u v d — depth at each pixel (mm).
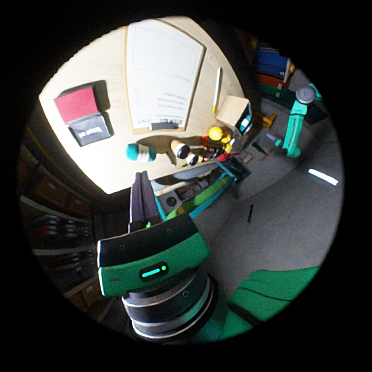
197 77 108
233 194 3603
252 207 1936
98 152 148
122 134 162
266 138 1552
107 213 1691
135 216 57
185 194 3096
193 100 177
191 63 66
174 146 258
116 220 1841
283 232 470
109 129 128
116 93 74
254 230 1132
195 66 75
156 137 239
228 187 3785
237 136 528
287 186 986
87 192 824
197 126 289
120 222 1864
